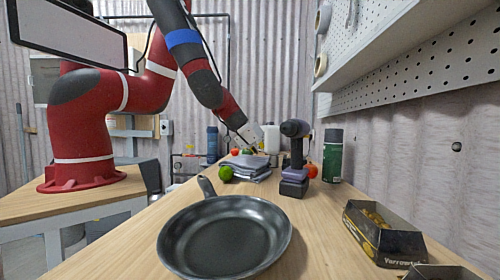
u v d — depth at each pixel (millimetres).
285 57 1363
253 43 1360
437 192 289
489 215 219
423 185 306
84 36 496
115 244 249
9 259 1240
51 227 359
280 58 1351
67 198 411
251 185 522
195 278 155
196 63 410
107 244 249
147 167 1341
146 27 1410
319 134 913
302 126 408
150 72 581
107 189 475
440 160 285
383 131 429
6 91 1529
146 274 200
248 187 503
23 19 396
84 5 526
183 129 1455
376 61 369
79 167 479
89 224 1316
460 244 246
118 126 1468
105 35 542
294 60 1359
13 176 1618
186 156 1372
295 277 200
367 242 235
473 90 241
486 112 220
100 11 1409
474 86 239
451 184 273
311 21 1145
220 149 1453
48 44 433
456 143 265
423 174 306
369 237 233
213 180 564
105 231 1313
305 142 1275
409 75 314
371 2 437
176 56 410
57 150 461
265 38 1348
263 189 489
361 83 474
